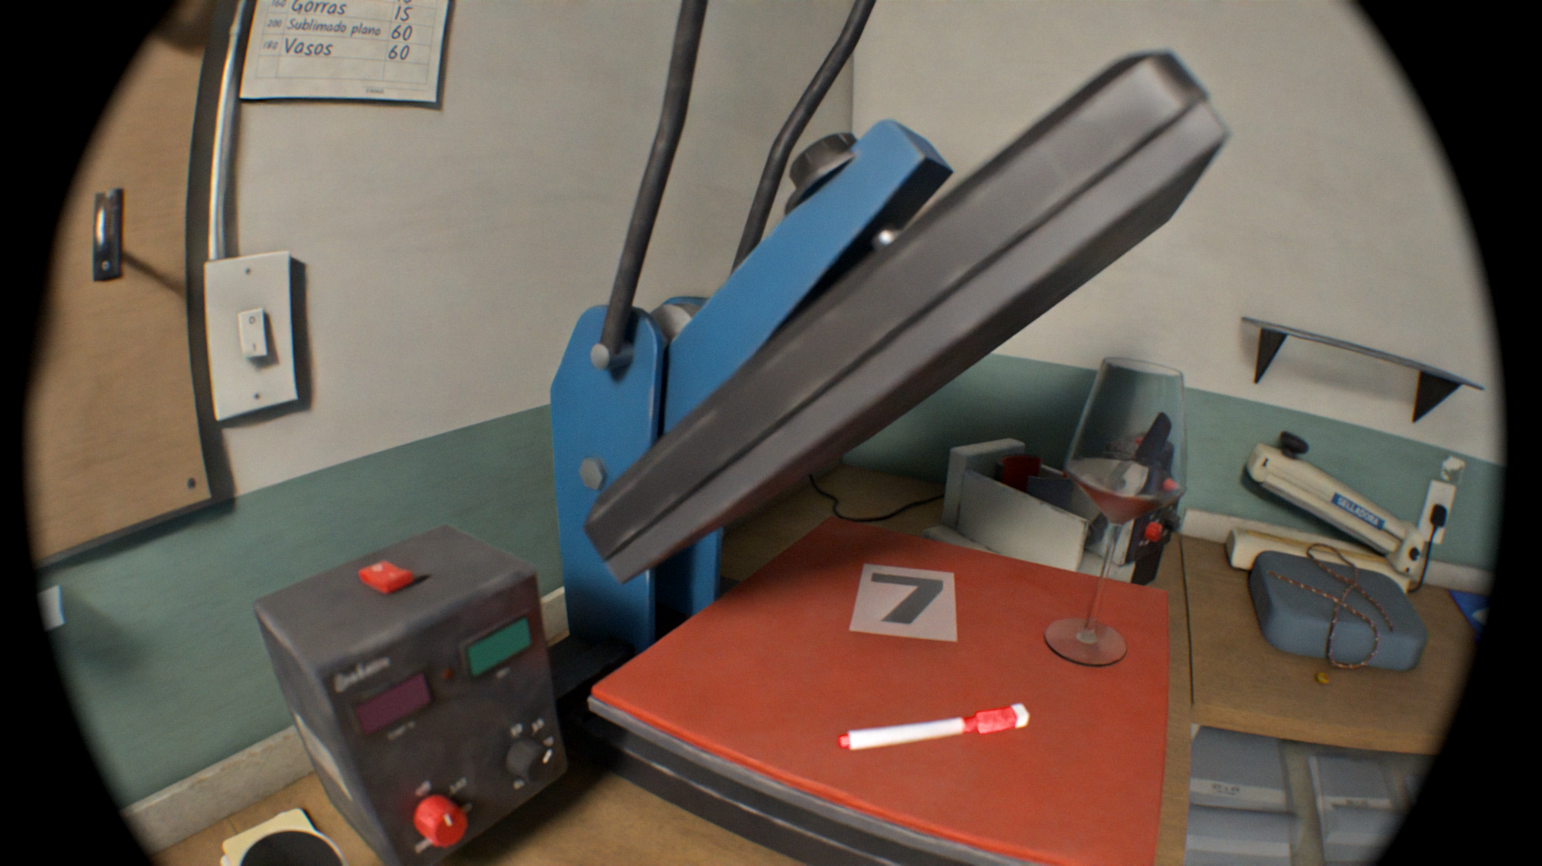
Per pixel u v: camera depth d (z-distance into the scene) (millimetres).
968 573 609
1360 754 794
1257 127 797
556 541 725
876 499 1180
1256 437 935
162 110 251
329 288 437
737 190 904
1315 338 687
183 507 346
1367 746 463
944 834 312
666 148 423
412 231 495
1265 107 776
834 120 1117
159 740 313
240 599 396
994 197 226
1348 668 581
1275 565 773
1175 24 815
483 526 629
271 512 420
